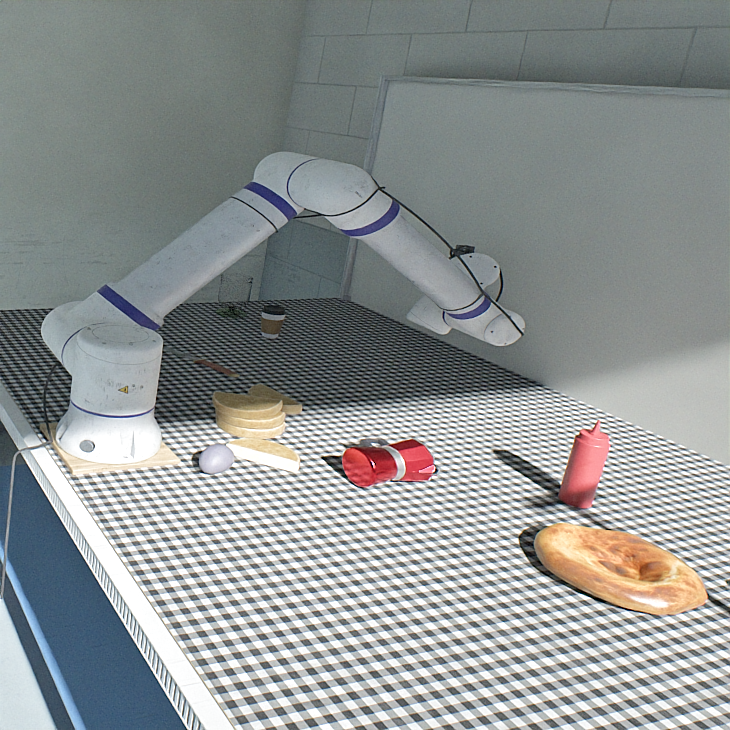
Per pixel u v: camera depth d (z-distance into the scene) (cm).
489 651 110.4
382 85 267.4
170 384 198.3
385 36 283.6
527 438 179.3
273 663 105.7
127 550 128.7
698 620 119.6
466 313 179.4
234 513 141.4
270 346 230.8
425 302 198.2
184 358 217.0
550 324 211.3
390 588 122.9
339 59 306.0
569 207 206.4
